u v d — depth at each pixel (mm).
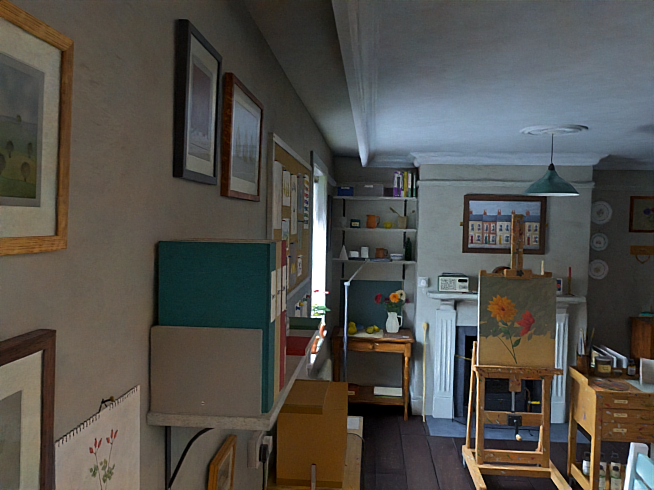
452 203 5019
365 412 5163
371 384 5487
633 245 5228
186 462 1199
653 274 5242
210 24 1301
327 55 2119
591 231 5270
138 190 923
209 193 1323
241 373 963
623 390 3267
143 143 939
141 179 934
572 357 4994
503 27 1783
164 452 1068
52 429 641
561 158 4879
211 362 966
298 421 2094
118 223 853
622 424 3269
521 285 3694
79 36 729
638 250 5182
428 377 5107
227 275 977
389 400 5020
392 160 5334
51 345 630
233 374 964
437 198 5028
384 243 5433
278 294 1058
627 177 5222
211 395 969
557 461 4167
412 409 5113
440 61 2170
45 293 666
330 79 2477
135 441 924
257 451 1800
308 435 2093
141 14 919
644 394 3237
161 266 986
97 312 794
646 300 5257
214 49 1237
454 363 4935
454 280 4928
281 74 2293
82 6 735
